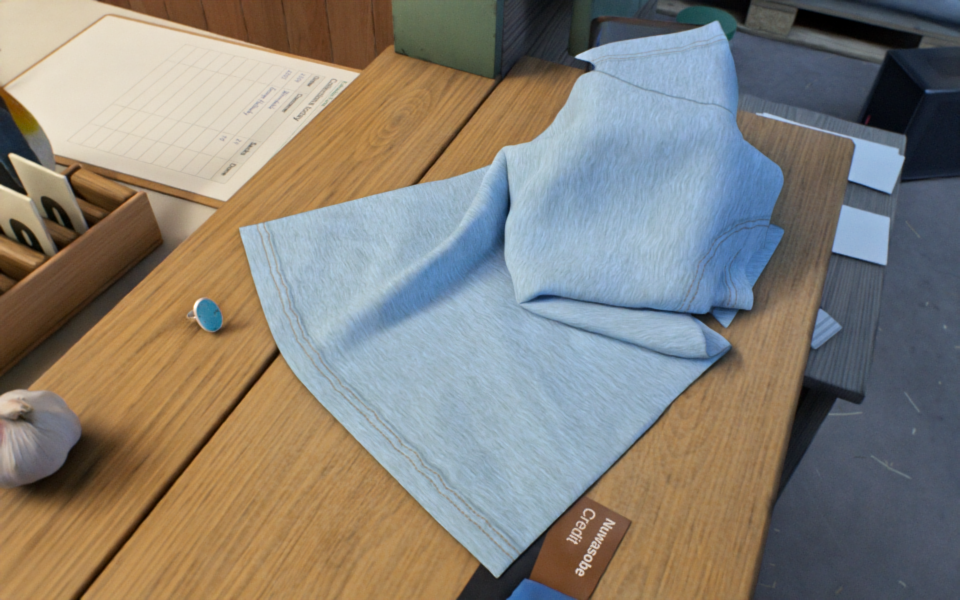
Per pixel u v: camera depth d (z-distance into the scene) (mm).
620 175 518
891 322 1840
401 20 703
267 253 547
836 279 1012
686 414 470
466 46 694
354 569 400
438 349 495
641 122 506
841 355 928
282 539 410
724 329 516
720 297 514
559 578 400
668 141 505
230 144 693
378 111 668
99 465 435
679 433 461
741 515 427
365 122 657
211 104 733
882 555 1453
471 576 399
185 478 432
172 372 479
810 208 601
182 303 517
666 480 440
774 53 2633
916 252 2003
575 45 712
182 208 642
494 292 529
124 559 400
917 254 1998
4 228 550
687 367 491
